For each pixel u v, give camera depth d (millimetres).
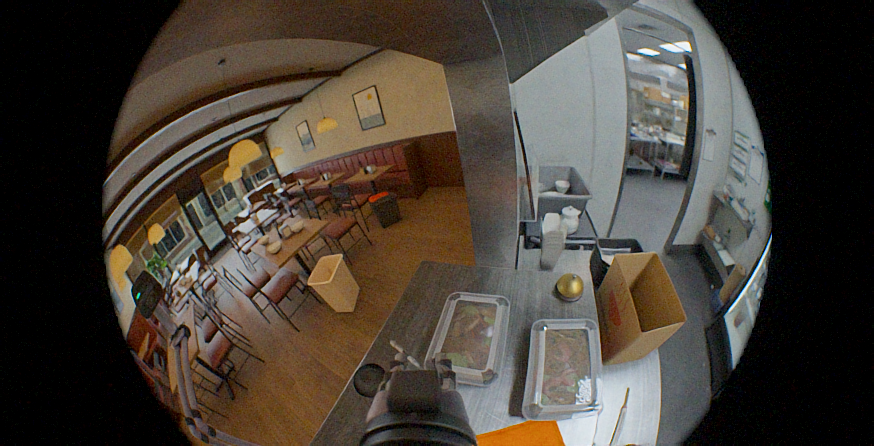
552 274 518
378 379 350
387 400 76
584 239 898
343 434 227
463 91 360
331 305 1722
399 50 200
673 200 1854
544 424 201
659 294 331
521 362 338
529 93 1213
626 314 330
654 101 2135
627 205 2174
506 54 319
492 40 205
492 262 596
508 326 424
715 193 565
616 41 654
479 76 330
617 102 935
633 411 176
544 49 281
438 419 68
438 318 490
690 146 744
